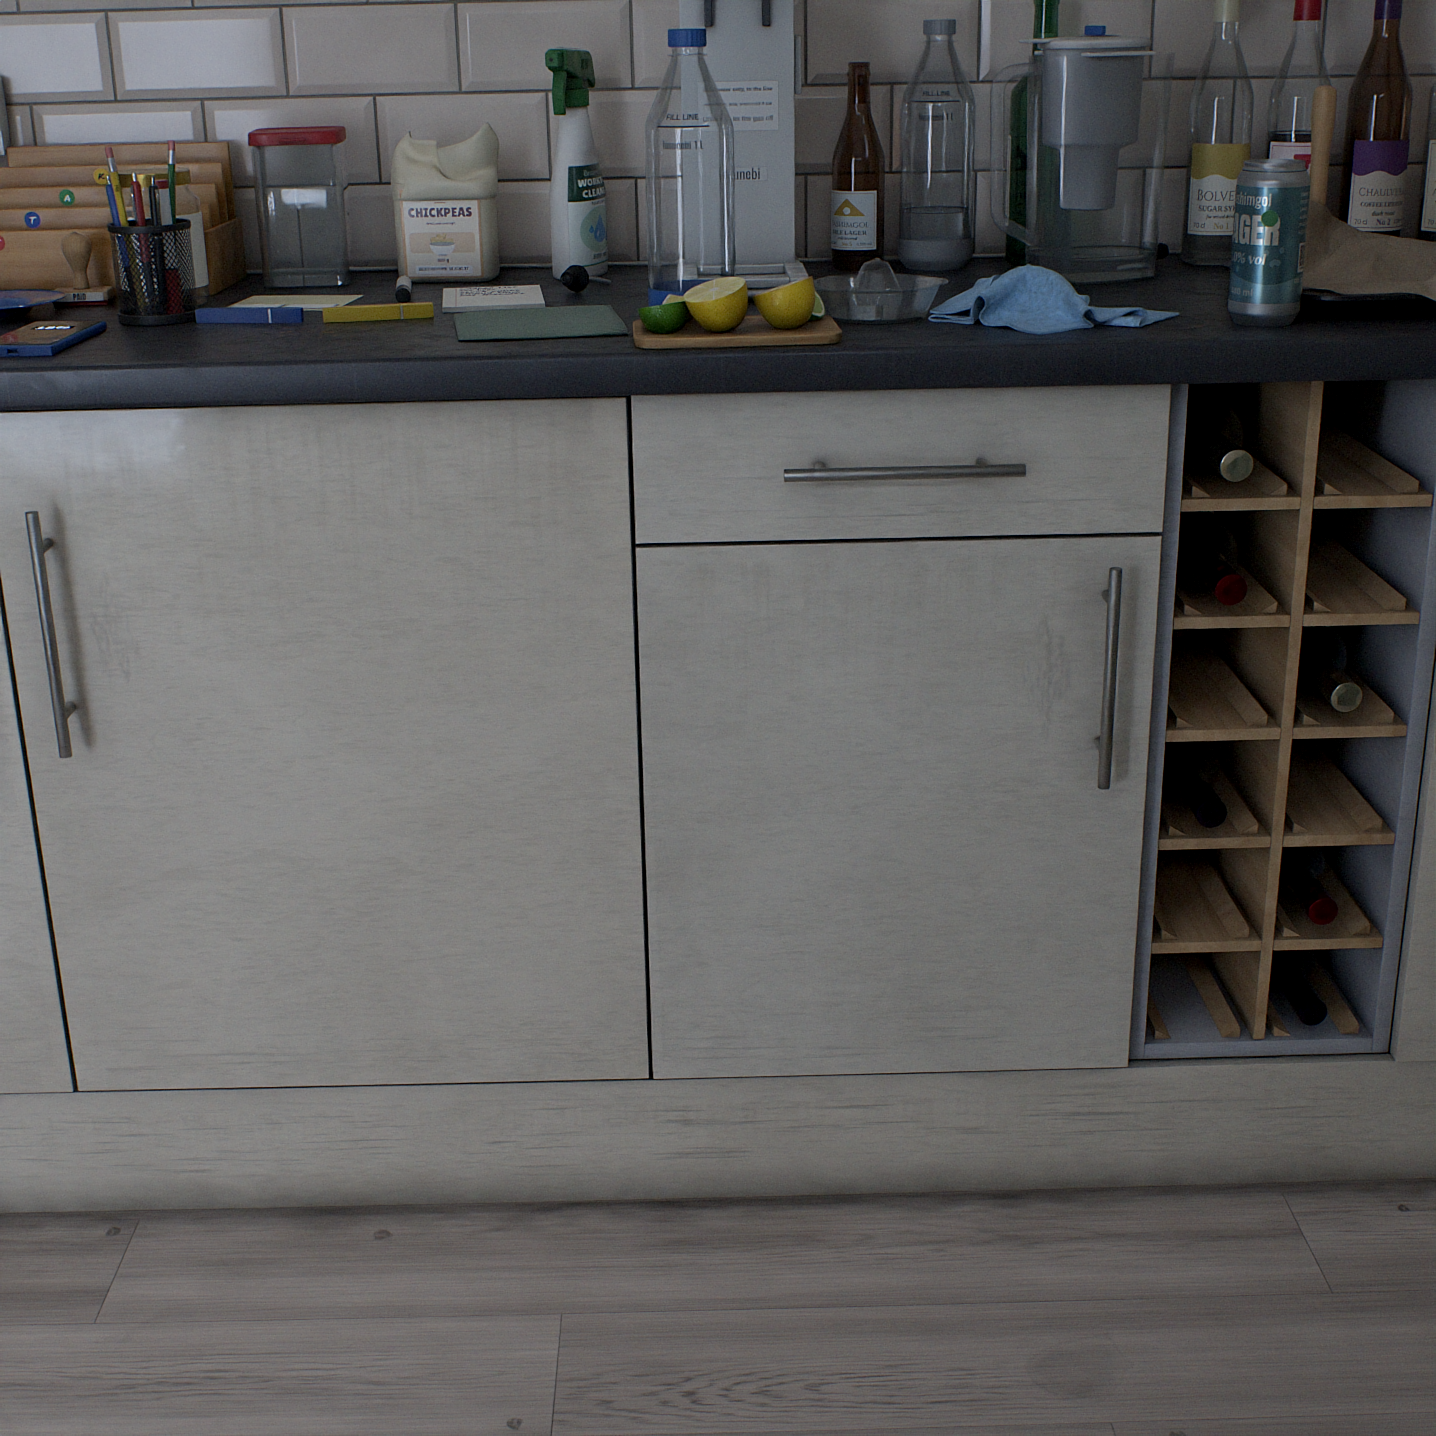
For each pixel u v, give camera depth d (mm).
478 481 1814
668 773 1917
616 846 1944
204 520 1823
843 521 1831
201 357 1777
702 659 1877
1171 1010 2119
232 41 2233
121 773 1910
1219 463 1827
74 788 1915
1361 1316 1885
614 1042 2021
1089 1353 1844
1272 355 1762
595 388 1765
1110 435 1806
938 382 1767
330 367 1755
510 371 1759
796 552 1841
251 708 1888
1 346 1805
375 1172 2081
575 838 1940
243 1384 1825
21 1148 2065
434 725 1897
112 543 1829
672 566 1844
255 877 1951
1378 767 2021
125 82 2247
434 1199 2094
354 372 1757
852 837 1944
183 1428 1769
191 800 1921
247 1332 1897
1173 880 2155
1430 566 1875
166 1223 2071
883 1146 2078
